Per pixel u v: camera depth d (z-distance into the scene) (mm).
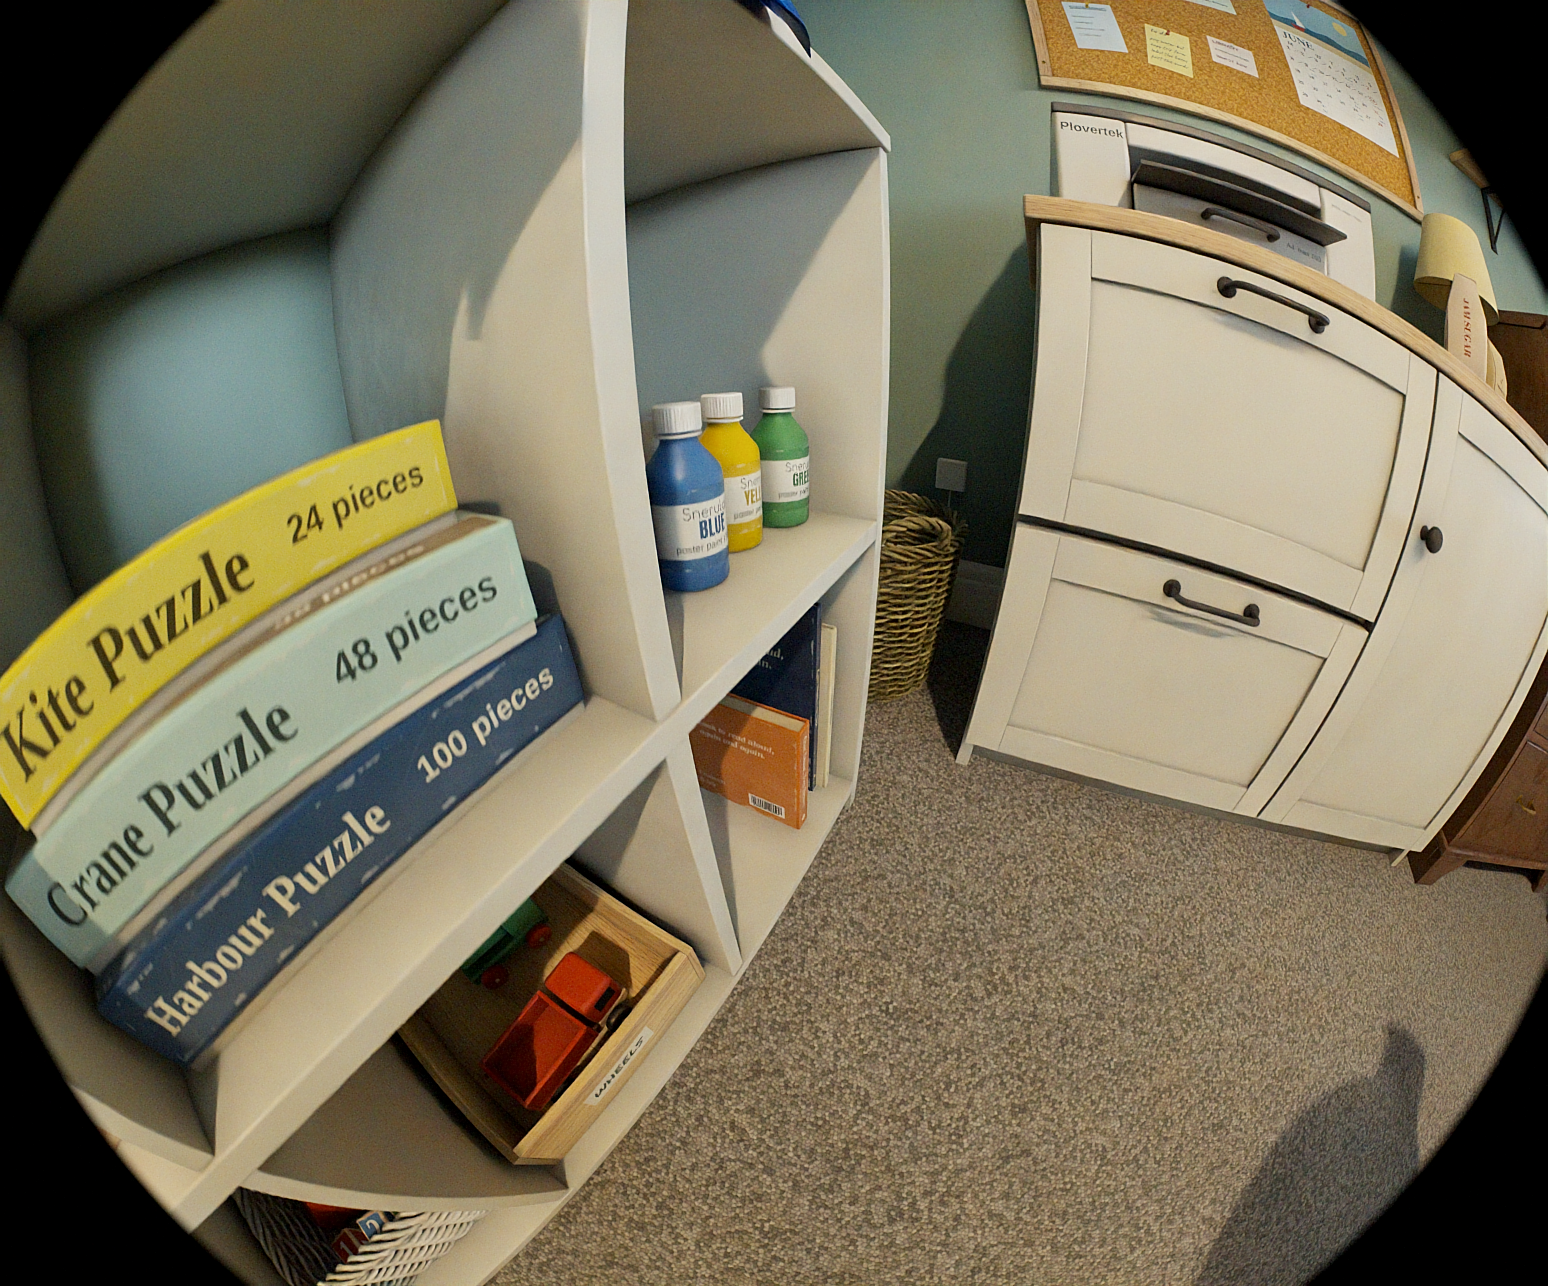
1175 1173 136
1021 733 581
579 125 82
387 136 106
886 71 491
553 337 128
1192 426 321
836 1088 322
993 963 421
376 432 234
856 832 599
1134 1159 175
